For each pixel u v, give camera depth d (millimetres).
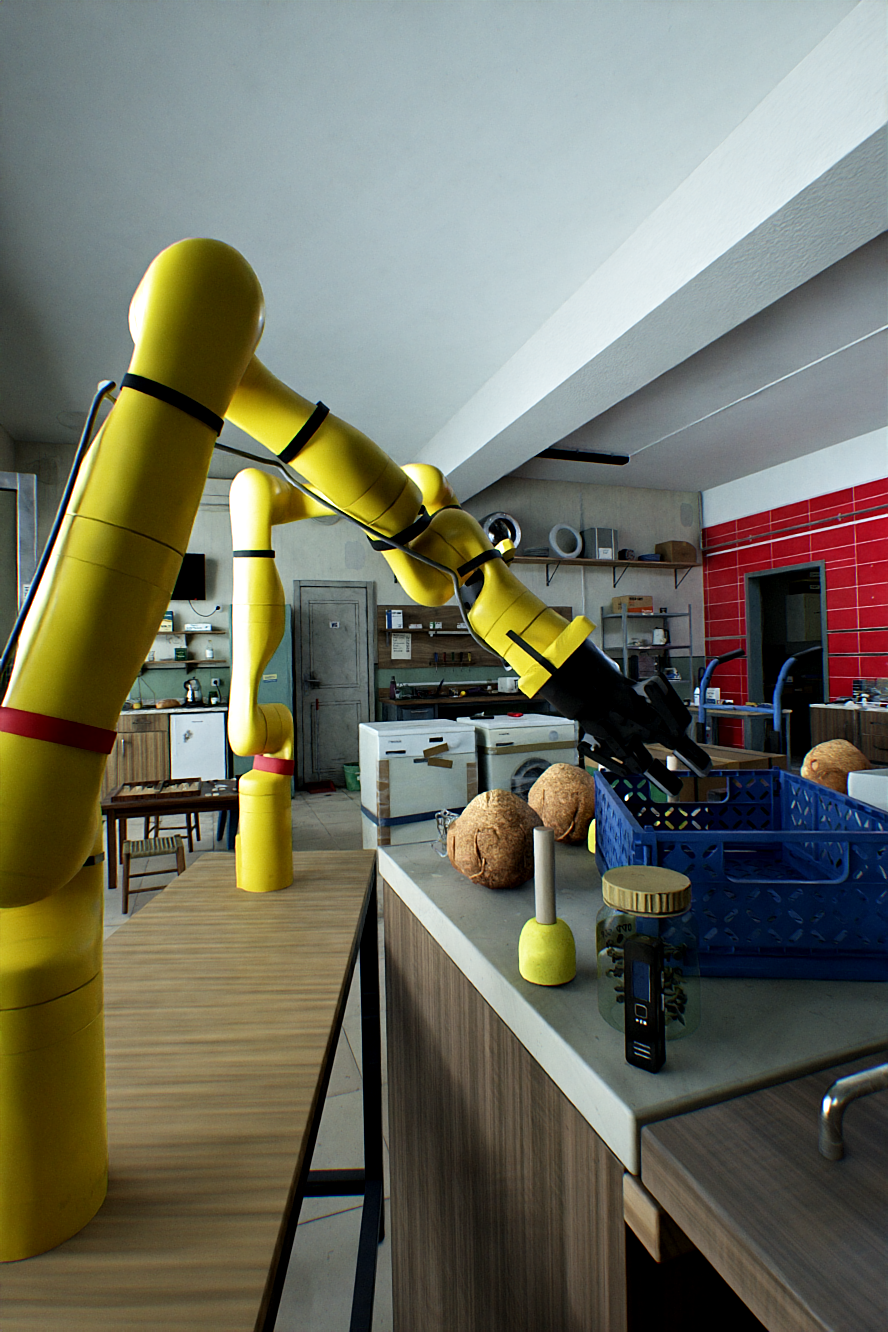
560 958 557
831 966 557
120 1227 458
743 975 563
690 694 8074
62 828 439
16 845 425
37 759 433
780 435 6085
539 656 602
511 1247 566
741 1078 429
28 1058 437
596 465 6967
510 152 2613
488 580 656
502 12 2037
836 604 6402
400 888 889
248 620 1142
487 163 2670
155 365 468
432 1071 770
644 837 574
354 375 4656
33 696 437
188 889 1169
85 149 2543
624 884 496
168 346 471
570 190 2835
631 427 5824
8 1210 431
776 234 2467
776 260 2632
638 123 2479
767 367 4632
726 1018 502
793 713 8535
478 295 3657
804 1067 444
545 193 2851
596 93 2342
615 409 5393
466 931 682
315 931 974
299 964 866
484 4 2010
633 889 485
